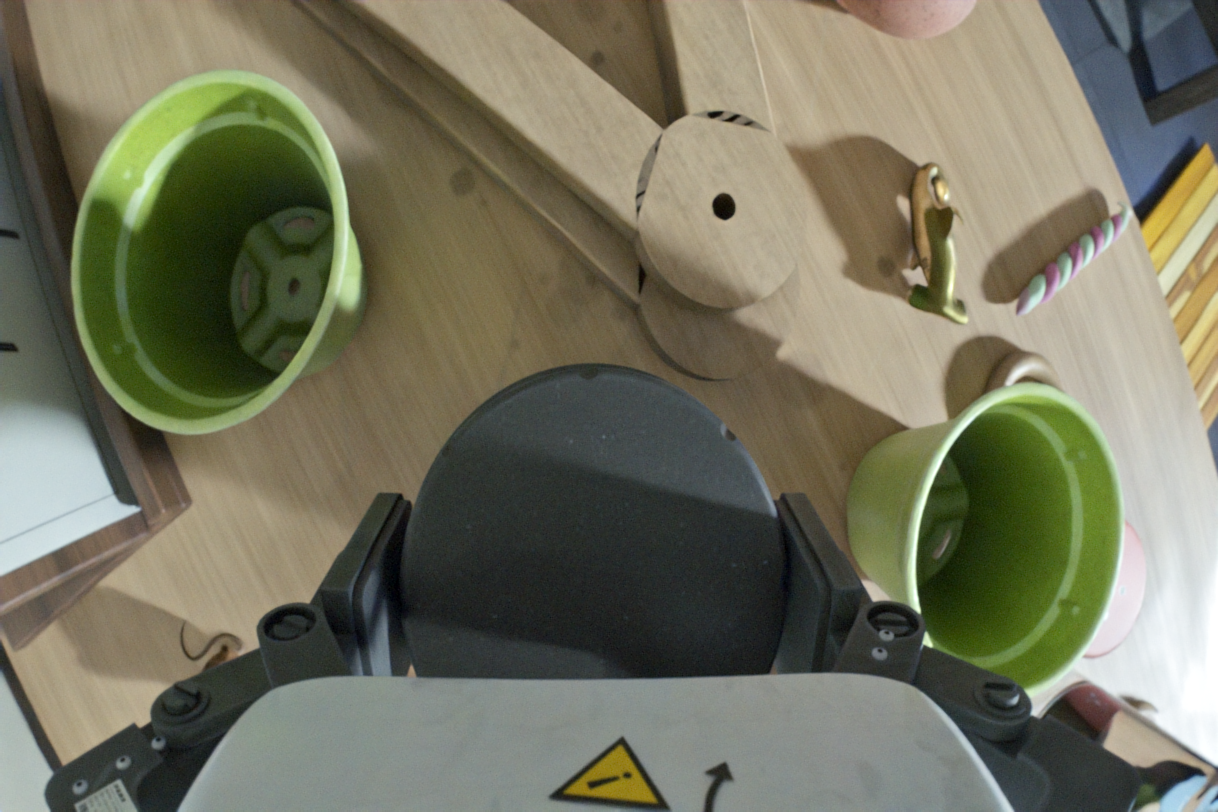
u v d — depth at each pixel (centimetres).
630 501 13.0
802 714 7.9
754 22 27.5
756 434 27.7
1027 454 23.7
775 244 24.0
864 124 28.1
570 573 12.9
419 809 6.2
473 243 26.2
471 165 26.2
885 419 28.3
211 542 25.1
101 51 23.9
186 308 21.7
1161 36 114.4
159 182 18.7
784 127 27.7
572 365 13.9
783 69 27.6
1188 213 110.9
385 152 25.8
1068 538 22.5
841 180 28.0
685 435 13.1
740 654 13.3
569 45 26.5
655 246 23.5
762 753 7.2
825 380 28.0
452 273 26.2
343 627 11.2
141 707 24.7
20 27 22.2
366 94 25.6
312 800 6.2
